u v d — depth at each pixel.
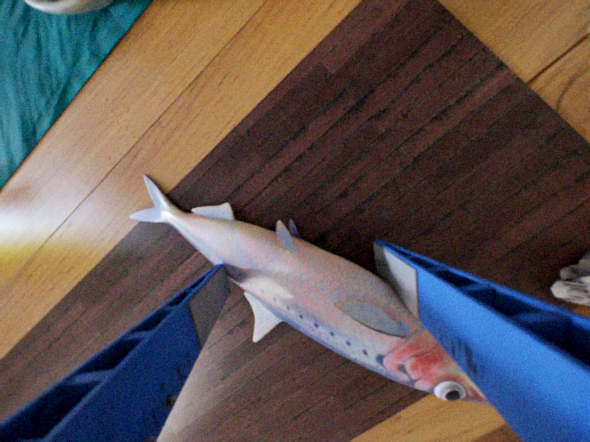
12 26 0.153
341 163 0.116
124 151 0.142
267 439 0.129
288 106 0.120
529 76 0.100
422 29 0.107
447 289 0.056
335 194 0.117
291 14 0.119
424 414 0.113
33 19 0.150
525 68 0.100
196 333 0.076
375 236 0.114
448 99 0.106
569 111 0.098
